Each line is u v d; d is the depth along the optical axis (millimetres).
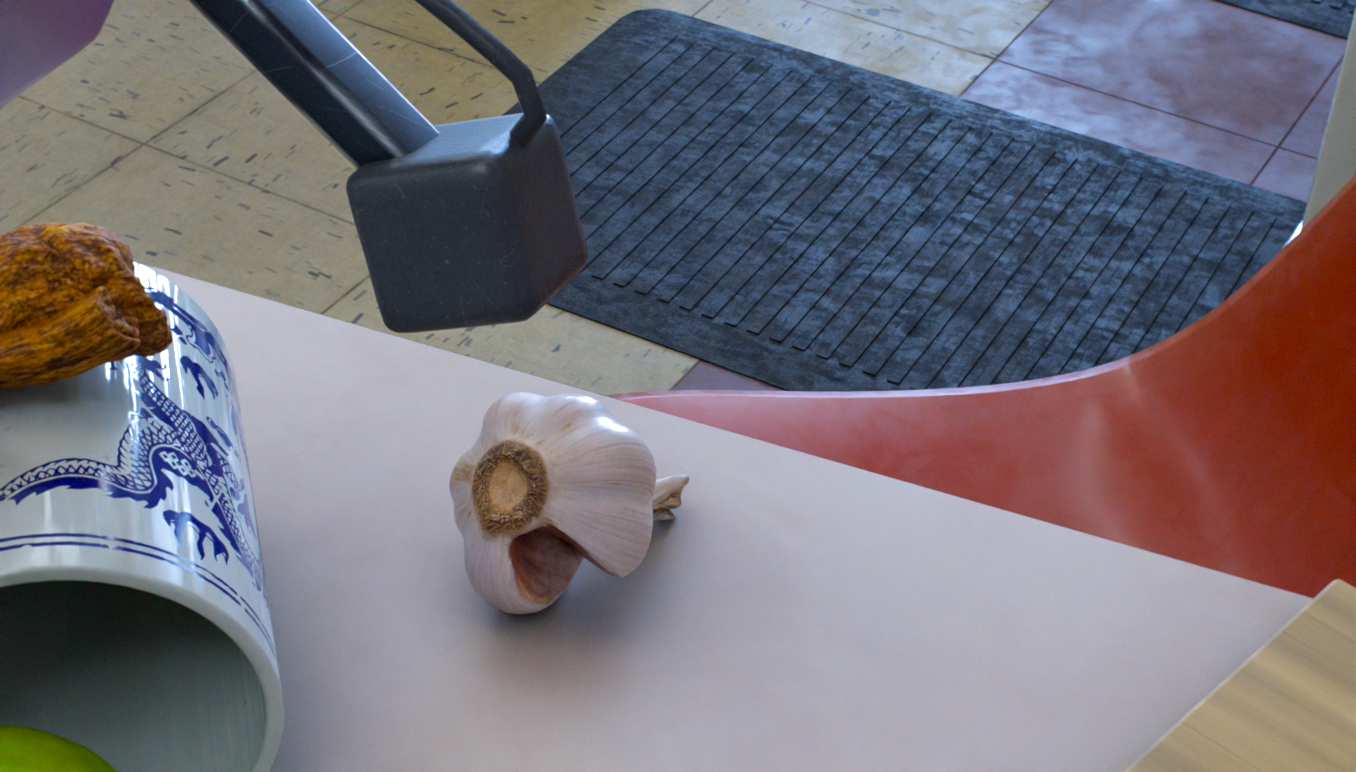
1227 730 554
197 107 2199
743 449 650
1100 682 582
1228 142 2230
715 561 612
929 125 2220
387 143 306
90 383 508
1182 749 548
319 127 308
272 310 693
